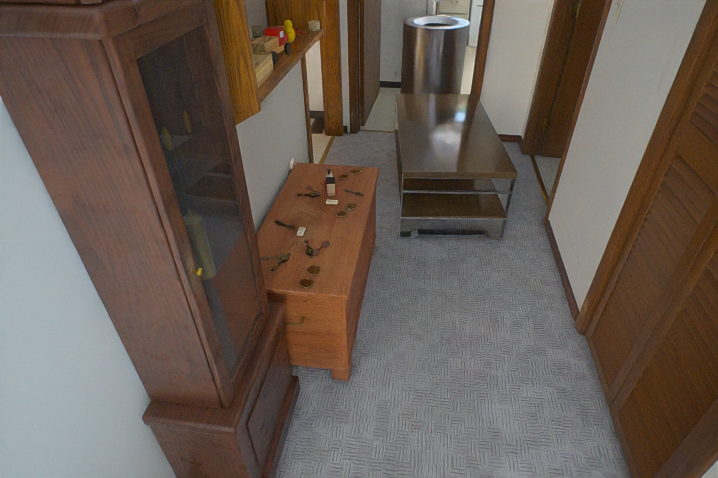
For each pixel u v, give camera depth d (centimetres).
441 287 230.2
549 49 304.4
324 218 192.1
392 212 285.7
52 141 75.9
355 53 344.4
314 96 392.8
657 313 145.0
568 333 205.5
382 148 359.7
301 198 205.1
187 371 111.5
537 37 320.8
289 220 191.0
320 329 168.1
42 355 87.0
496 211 257.0
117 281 95.0
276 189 220.8
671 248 141.7
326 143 367.4
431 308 218.3
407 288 229.6
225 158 106.2
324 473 155.5
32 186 81.6
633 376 156.8
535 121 334.8
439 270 240.8
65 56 66.5
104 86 68.5
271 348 145.0
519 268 241.9
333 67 344.8
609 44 199.3
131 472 119.5
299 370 189.6
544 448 162.4
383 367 190.7
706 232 123.9
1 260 76.7
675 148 142.6
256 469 139.9
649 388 146.6
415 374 187.9
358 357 195.0
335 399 178.5
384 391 181.4
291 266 166.9
